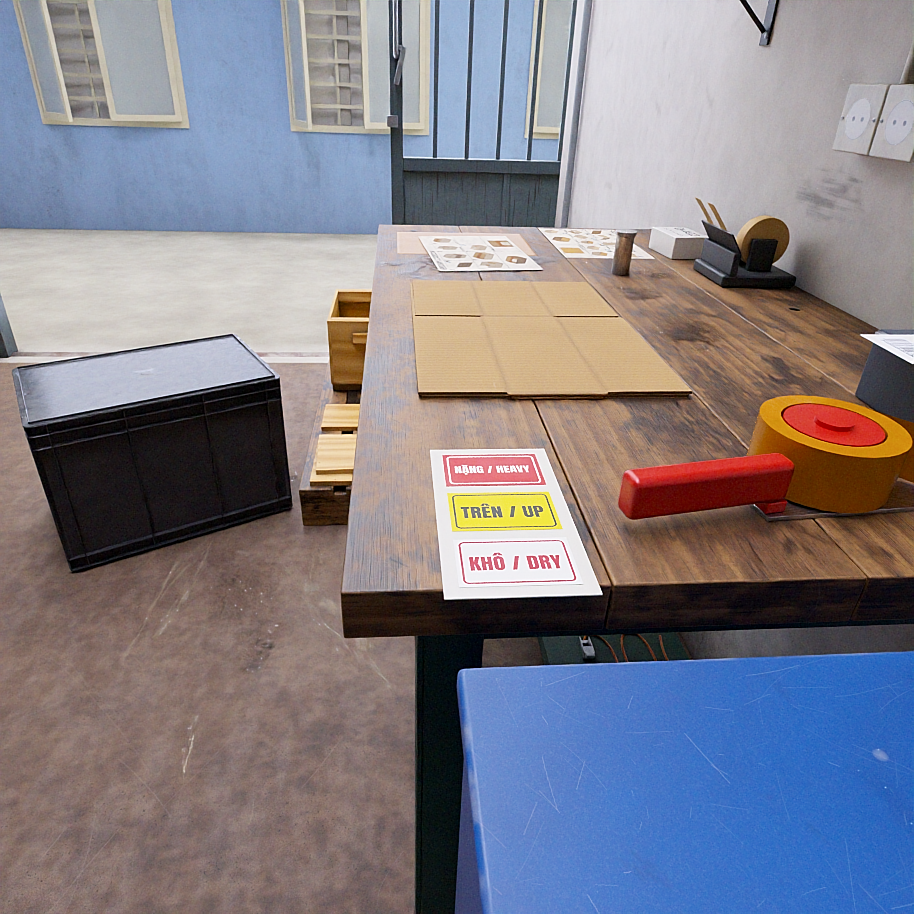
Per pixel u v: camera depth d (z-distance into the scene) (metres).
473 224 2.851
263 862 1.095
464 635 0.494
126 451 1.646
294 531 1.889
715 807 0.274
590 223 2.270
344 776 1.234
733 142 1.304
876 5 0.914
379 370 0.728
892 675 0.339
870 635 0.940
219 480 1.821
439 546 0.455
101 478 1.642
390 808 1.182
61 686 1.392
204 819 1.154
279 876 1.076
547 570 0.436
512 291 0.992
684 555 0.457
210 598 1.638
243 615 1.591
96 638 1.512
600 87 2.142
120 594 1.641
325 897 1.051
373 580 0.424
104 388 1.680
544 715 0.311
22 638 1.505
